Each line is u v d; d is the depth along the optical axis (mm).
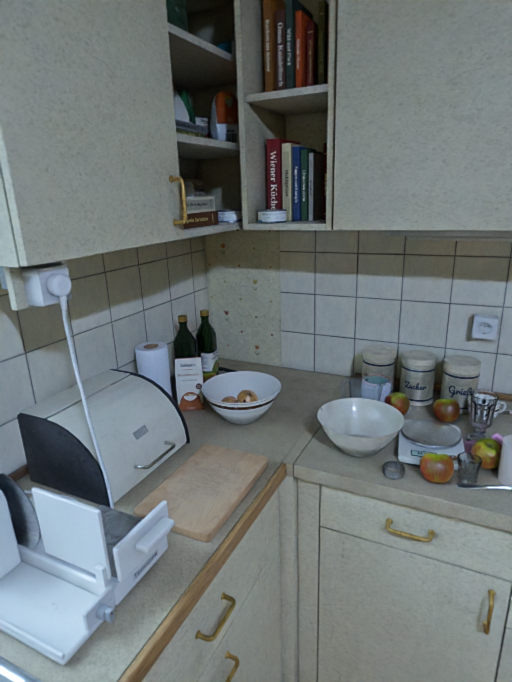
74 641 689
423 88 1035
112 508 925
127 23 871
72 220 806
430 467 1036
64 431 1000
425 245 1430
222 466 1113
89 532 733
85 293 1271
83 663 675
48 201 758
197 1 1436
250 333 1819
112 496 934
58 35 741
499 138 1000
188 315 1740
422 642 1169
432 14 988
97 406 1108
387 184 1128
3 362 1070
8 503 825
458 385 1356
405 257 1467
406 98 1056
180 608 761
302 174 1343
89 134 819
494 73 971
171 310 1640
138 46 904
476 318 1389
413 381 1419
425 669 1190
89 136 819
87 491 1026
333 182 1206
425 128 1057
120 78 871
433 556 1082
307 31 1246
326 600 1271
